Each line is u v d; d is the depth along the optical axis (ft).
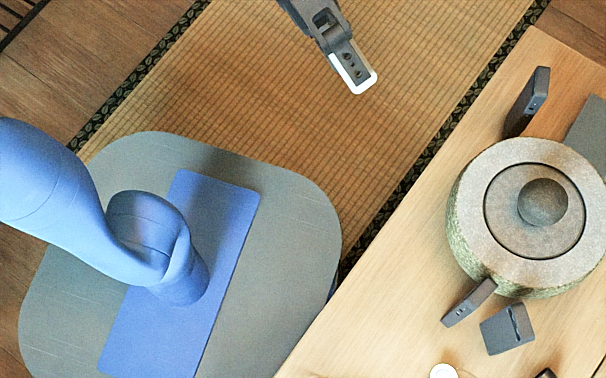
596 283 2.369
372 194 4.945
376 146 5.056
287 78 5.241
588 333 2.319
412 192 2.484
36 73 5.322
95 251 2.486
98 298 3.775
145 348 3.655
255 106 5.177
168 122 5.155
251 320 3.718
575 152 2.176
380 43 5.311
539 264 2.072
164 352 3.646
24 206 2.101
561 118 2.556
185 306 3.714
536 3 5.381
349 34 1.704
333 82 5.221
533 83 2.194
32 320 3.748
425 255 2.413
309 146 5.069
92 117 5.180
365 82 1.766
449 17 5.365
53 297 3.783
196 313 3.704
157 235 2.761
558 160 2.170
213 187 3.918
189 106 5.190
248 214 3.865
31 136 2.061
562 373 2.282
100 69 5.319
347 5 5.420
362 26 5.360
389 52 5.286
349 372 2.300
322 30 2.008
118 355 3.647
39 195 2.110
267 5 5.438
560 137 2.534
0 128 1.919
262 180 3.958
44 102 5.246
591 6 5.379
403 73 5.229
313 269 3.794
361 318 2.353
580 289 2.364
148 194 2.788
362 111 5.143
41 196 2.118
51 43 5.399
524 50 2.645
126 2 5.495
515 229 2.111
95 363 3.670
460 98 5.155
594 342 2.309
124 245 2.598
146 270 2.712
